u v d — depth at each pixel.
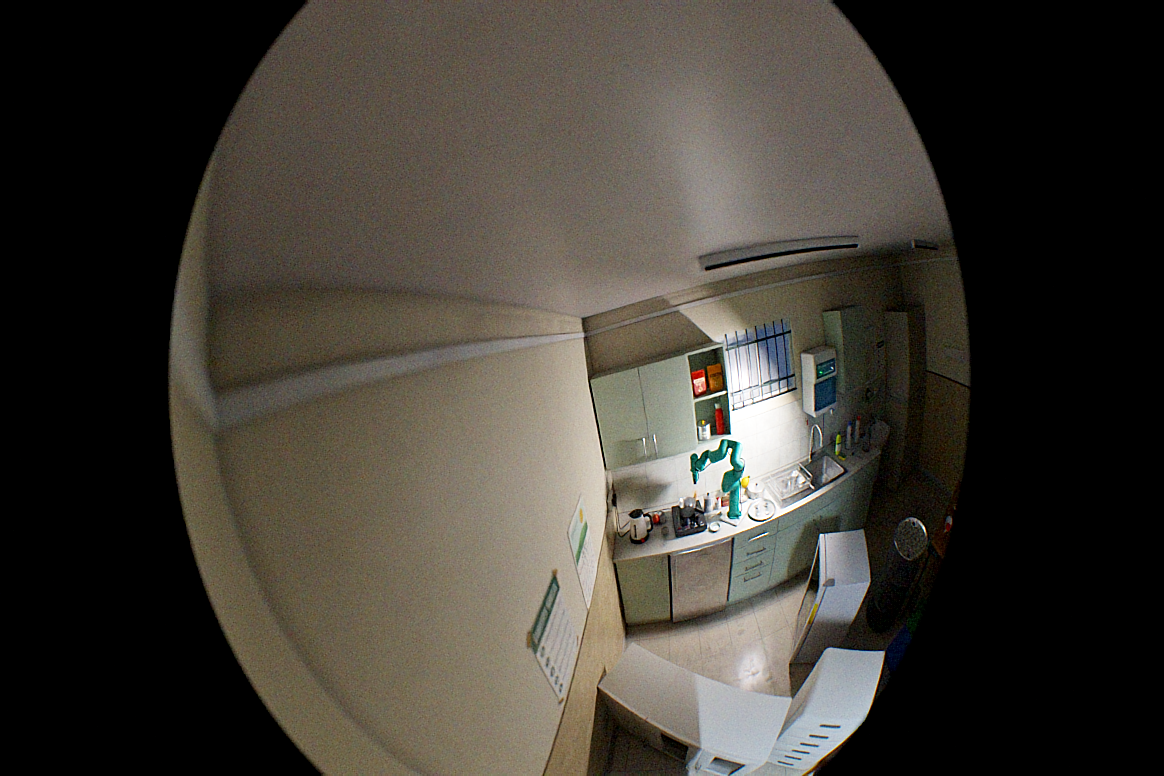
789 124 0.166
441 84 0.114
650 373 1.942
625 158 0.281
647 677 0.977
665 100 0.180
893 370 1.173
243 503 0.085
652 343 2.203
